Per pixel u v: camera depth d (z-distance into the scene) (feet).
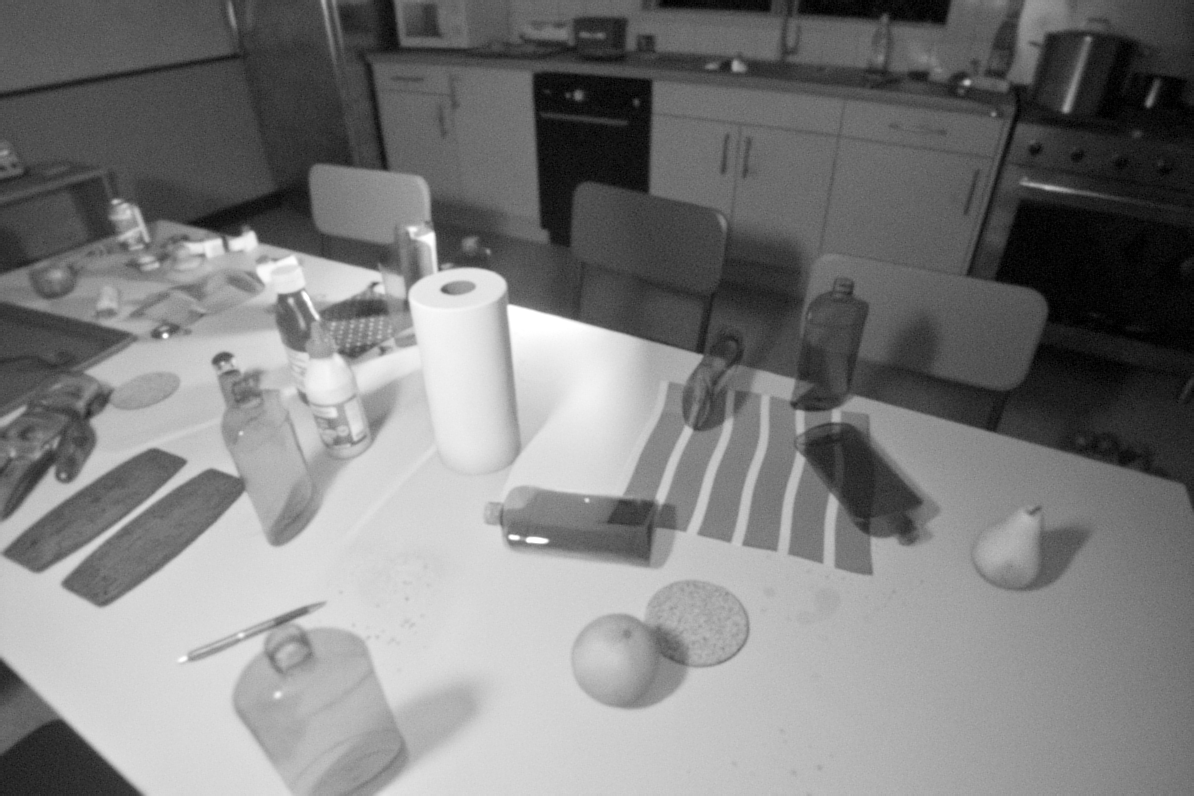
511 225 11.430
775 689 1.868
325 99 10.737
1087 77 6.198
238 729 1.741
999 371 3.867
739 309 9.219
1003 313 3.738
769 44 9.503
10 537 2.315
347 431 2.645
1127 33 7.463
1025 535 2.007
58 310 3.917
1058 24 7.752
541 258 10.724
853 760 1.688
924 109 7.387
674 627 2.028
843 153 8.076
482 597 2.144
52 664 1.883
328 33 10.004
